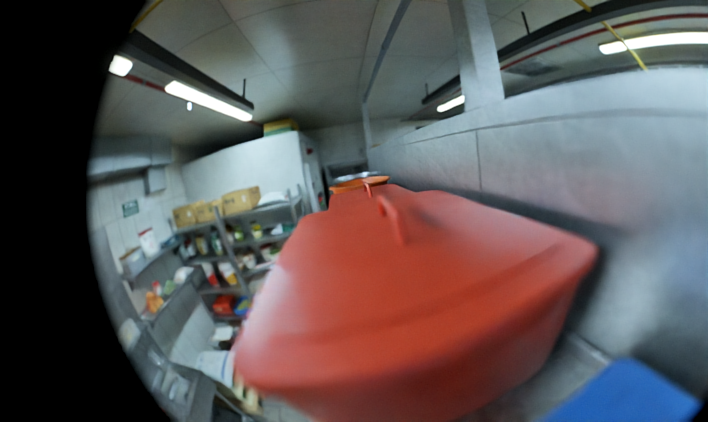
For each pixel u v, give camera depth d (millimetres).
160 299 483
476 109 297
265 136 1830
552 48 994
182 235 1185
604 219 149
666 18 250
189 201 1376
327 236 220
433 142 477
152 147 610
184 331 703
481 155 317
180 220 1099
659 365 64
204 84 431
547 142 198
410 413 96
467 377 105
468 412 131
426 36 968
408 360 73
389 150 960
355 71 1319
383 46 827
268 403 868
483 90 294
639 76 87
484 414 129
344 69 1236
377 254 170
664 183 91
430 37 984
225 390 632
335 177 2915
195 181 1397
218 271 1621
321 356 71
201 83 410
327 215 311
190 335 763
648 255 106
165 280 719
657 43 478
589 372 136
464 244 172
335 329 88
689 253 68
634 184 117
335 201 528
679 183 78
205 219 1267
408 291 119
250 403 702
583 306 172
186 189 1339
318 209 2199
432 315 100
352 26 743
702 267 53
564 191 190
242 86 909
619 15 328
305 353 71
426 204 311
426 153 531
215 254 1366
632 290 118
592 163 153
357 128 3630
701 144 54
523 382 158
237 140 2275
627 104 105
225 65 594
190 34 235
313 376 59
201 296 1232
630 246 124
